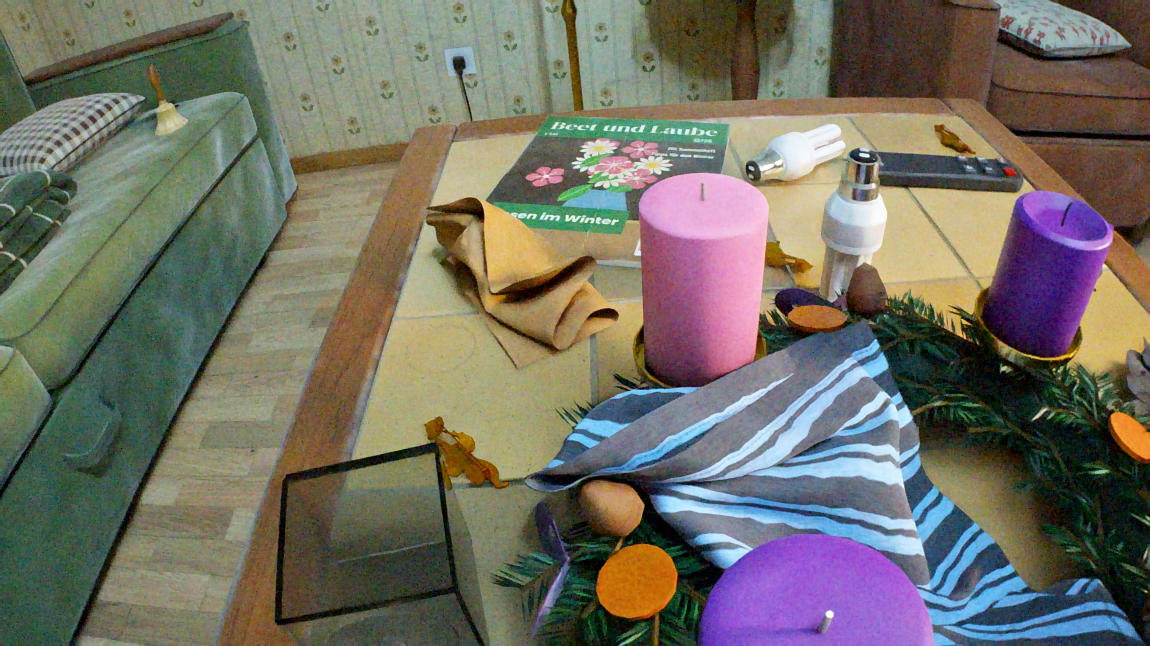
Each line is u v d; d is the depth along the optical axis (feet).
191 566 3.328
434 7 5.965
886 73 4.806
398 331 1.643
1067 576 0.941
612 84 6.474
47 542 2.758
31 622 2.552
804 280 1.644
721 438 0.916
